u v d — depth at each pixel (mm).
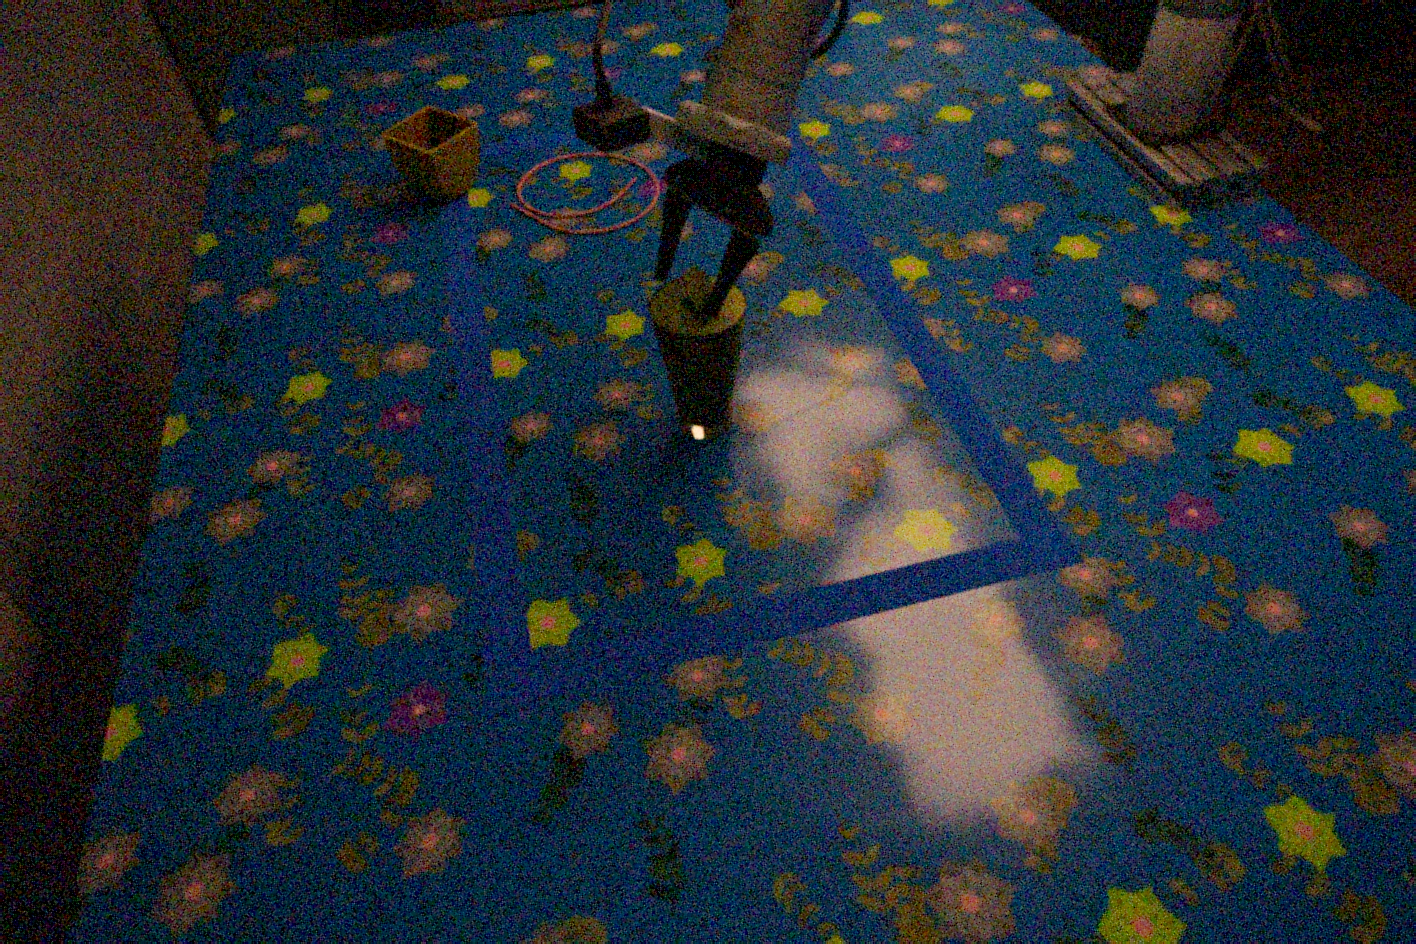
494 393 988
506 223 1202
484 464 919
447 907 643
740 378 991
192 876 664
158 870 668
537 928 632
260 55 1553
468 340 1048
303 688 760
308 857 670
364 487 905
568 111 1396
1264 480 873
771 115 739
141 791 707
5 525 1479
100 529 1746
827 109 1374
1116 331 1021
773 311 1065
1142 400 948
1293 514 845
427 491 898
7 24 1931
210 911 648
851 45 1511
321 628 798
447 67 1506
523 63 1507
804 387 978
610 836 671
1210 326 1021
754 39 716
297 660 778
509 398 982
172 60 2629
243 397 997
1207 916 624
